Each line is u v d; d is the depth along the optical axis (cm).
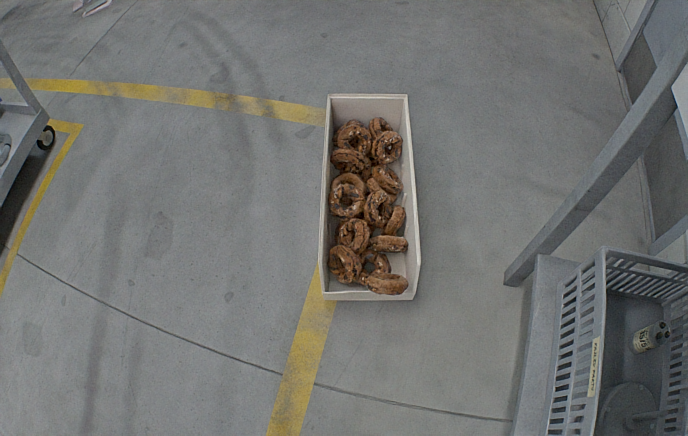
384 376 90.7
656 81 40.8
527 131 127.6
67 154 118.2
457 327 96.9
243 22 151.7
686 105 34.8
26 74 143.6
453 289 101.5
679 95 36.4
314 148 120.6
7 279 93.5
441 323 97.3
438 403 87.8
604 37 162.1
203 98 130.0
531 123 129.5
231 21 152.4
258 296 98.7
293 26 149.9
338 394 88.2
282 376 89.5
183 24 152.8
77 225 105.0
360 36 147.1
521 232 109.8
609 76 146.9
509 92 136.0
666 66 38.1
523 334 96.1
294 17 153.1
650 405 55.2
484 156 121.6
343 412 86.2
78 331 89.4
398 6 158.8
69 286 95.5
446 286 101.9
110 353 87.8
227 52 142.0
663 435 58.9
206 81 134.2
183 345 91.2
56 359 84.3
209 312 95.9
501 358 93.1
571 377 60.0
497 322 97.6
